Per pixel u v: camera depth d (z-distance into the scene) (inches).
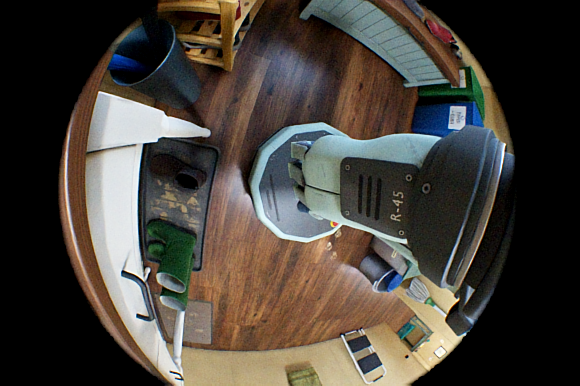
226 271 38.67
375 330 76.44
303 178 4.71
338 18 23.76
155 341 8.04
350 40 30.97
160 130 8.43
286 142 24.60
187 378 29.44
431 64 23.98
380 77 35.95
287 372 46.37
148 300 6.03
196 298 38.50
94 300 2.05
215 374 36.76
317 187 4.18
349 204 3.45
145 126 6.02
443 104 31.74
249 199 35.42
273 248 40.51
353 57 32.56
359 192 3.15
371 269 47.39
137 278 5.63
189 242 29.47
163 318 37.06
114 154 4.30
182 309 22.03
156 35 9.31
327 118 35.30
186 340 42.29
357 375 45.52
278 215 27.46
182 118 27.11
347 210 3.55
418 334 99.96
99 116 2.70
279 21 25.85
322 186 4.02
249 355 51.10
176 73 14.17
